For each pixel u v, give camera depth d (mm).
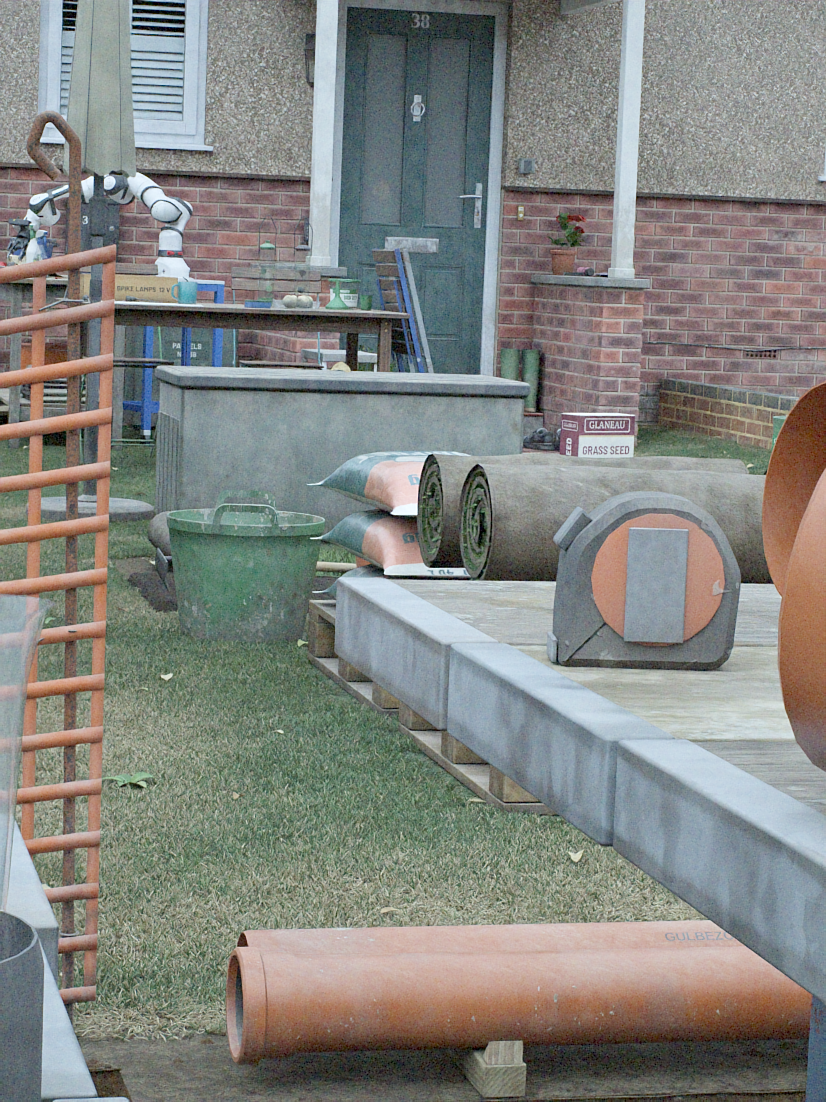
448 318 14913
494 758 1058
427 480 5110
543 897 3971
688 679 1059
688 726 949
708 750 903
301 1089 3043
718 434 14173
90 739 3111
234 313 11043
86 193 13204
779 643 782
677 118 14947
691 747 902
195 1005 3344
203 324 11019
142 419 12907
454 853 4255
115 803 4527
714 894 817
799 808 806
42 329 3052
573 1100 3052
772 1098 3108
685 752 893
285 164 14472
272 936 3141
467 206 14862
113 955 3542
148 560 8231
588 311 13892
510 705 1036
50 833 4266
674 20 14879
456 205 16004
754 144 15067
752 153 15071
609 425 6065
